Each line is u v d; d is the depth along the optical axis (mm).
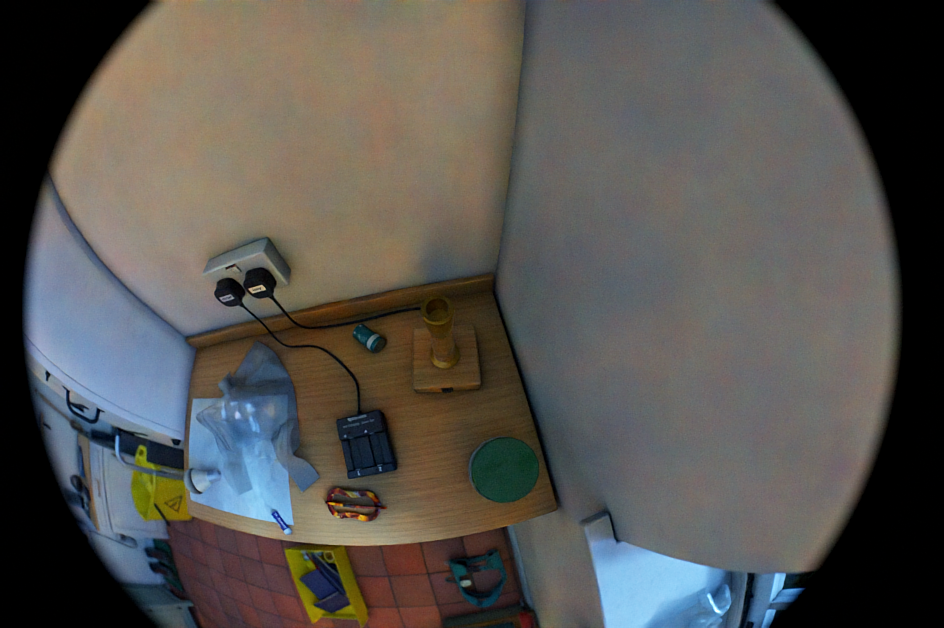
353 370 473
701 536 83
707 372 104
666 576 140
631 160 132
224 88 138
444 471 381
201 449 351
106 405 148
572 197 214
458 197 368
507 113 267
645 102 100
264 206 288
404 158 297
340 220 351
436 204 370
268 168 247
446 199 367
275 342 501
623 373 187
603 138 149
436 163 313
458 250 464
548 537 426
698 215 96
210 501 292
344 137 251
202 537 692
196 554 589
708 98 60
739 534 53
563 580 335
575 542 290
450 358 427
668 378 137
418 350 454
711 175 80
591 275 214
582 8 94
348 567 803
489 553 877
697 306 109
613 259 179
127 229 180
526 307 399
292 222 327
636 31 73
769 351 64
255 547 778
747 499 59
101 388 145
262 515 306
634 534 158
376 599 731
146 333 310
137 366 266
